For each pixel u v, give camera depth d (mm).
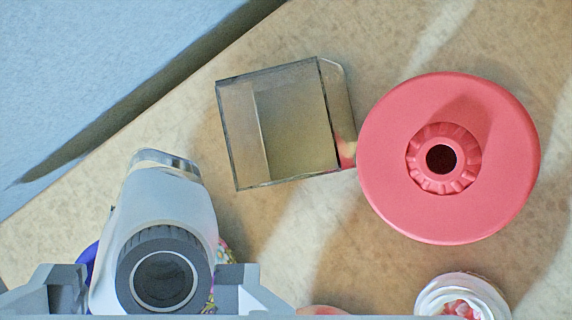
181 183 290
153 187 269
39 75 535
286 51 599
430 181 478
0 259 679
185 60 684
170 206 253
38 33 479
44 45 499
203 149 621
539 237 549
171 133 629
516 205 474
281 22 600
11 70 503
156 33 590
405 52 573
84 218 654
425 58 569
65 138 682
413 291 575
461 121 482
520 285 553
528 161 471
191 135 624
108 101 662
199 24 626
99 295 256
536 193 548
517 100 548
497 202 477
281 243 604
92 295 260
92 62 568
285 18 599
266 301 231
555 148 544
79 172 655
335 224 591
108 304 256
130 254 226
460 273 532
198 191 287
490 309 511
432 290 535
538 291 550
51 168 735
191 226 242
